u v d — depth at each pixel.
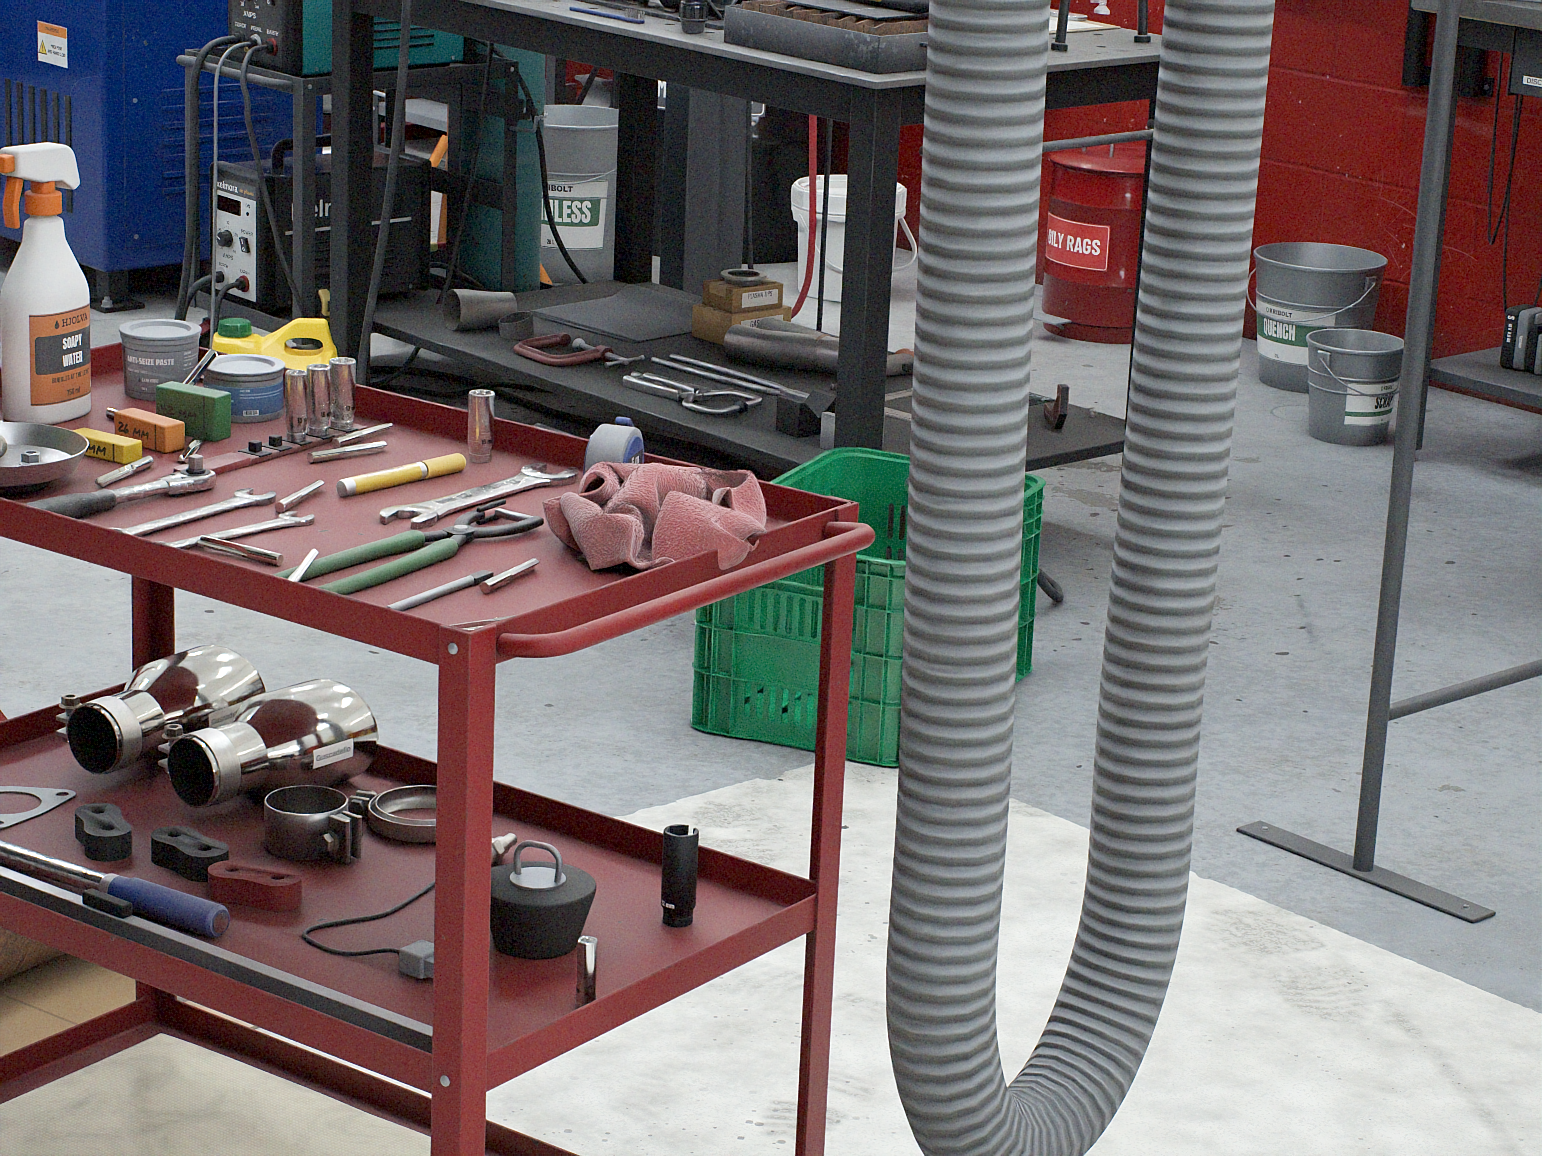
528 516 2.929
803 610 5.364
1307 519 6.262
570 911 2.924
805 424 5.783
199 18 7.355
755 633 4.956
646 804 4.739
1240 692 5.309
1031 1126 2.937
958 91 2.576
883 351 5.421
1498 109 7.053
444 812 2.613
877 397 5.438
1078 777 4.916
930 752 2.742
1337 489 6.469
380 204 6.875
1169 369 2.908
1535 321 6.615
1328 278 7.084
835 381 6.172
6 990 4.050
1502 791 4.936
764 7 5.477
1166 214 2.882
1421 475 6.593
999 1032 4.072
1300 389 7.185
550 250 7.868
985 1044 2.836
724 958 2.930
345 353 6.453
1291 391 7.196
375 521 2.935
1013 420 2.663
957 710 2.723
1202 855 4.646
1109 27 5.876
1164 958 3.049
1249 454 6.688
